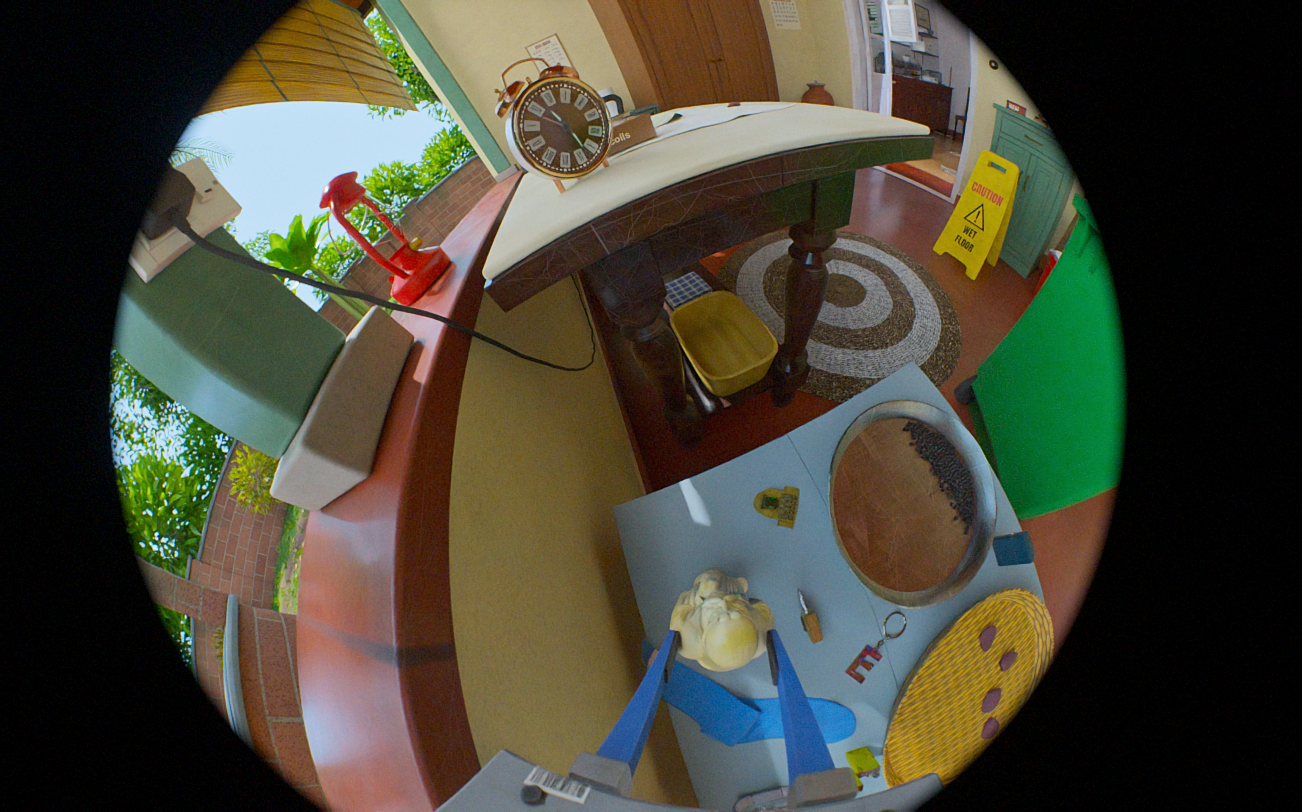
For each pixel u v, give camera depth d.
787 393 0.702
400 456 0.143
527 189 0.395
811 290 0.400
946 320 0.623
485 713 0.091
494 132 1.287
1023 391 0.220
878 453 0.232
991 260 0.542
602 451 0.573
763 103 0.301
